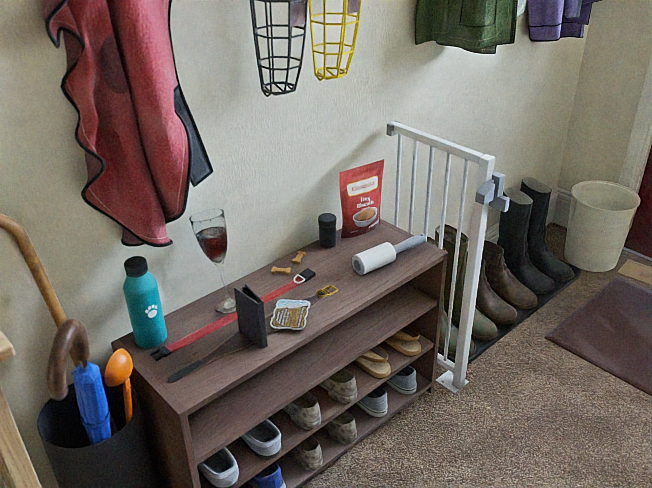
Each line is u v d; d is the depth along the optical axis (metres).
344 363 1.532
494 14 1.614
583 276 2.406
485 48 1.703
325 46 1.362
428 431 1.789
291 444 1.511
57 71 1.101
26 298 1.226
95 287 1.322
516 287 2.252
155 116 1.128
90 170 1.172
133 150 1.174
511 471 1.673
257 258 1.617
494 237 2.424
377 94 1.687
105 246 1.301
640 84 2.268
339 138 1.652
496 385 1.935
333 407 1.608
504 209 1.570
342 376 1.664
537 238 2.390
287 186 1.591
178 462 1.327
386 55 1.652
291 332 1.392
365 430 1.736
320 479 1.659
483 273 2.196
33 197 1.158
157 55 1.107
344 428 1.672
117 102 1.141
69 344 0.888
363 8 1.533
